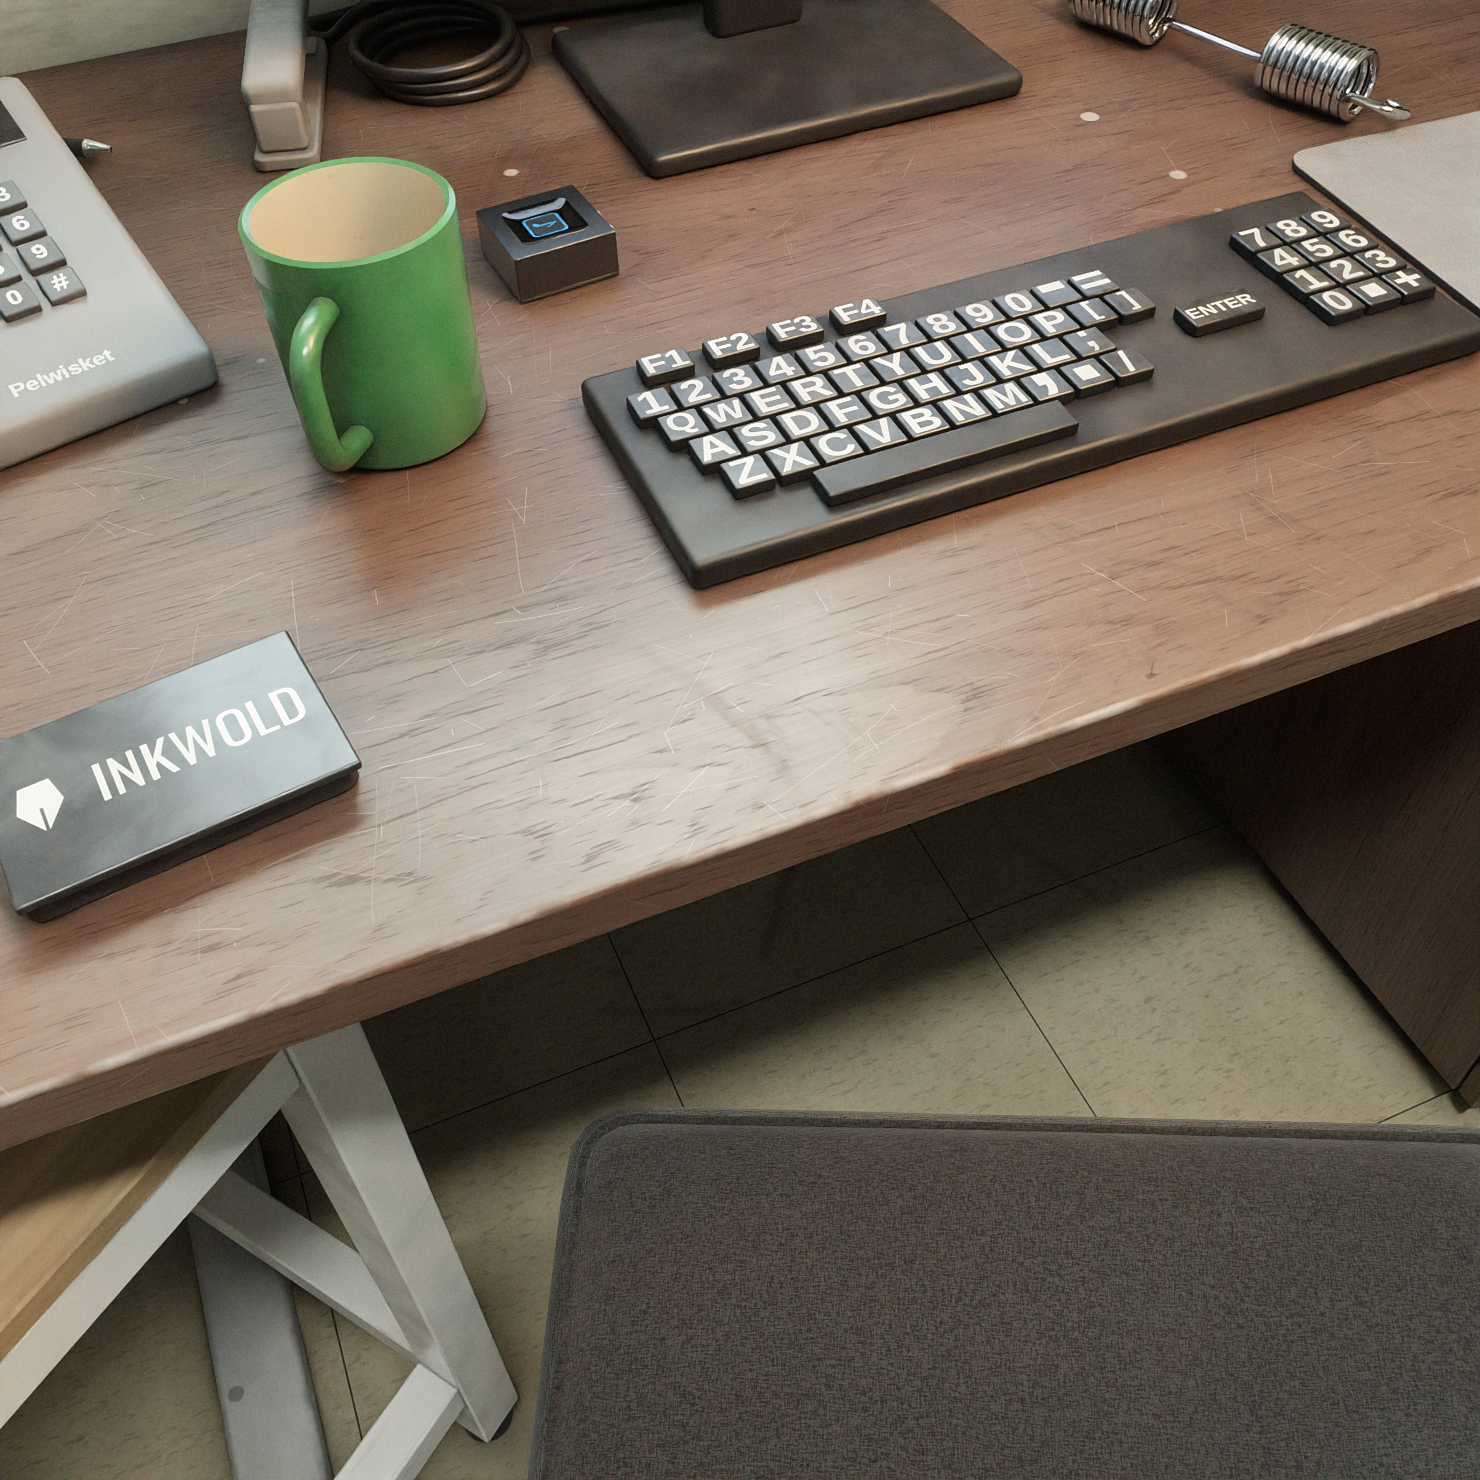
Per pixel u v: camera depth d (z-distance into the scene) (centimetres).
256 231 56.4
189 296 69.9
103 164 78.8
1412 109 78.6
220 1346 105.2
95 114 82.8
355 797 49.0
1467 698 101.6
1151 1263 64.7
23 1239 54.0
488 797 48.9
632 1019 126.5
